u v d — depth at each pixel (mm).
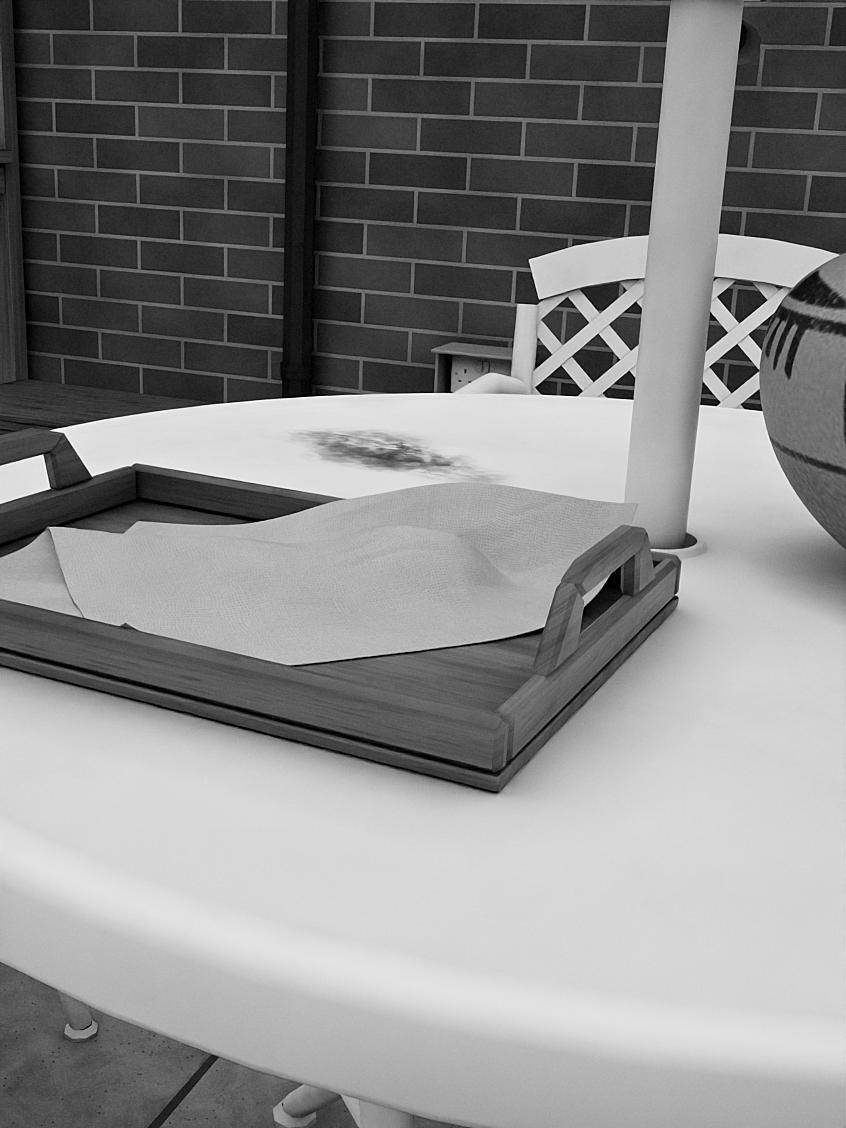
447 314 2920
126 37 3027
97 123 3111
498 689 553
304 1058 375
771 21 2531
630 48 2636
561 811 469
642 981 375
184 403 2993
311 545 664
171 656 526
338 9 2831
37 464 912
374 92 2849
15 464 909
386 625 617
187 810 457
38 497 727
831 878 433
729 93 712
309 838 442
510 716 479
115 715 528
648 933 398
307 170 2884
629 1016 354
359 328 3004
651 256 742
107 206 3159
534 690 500
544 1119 358
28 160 3205
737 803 481
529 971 377
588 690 560
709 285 742
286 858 429
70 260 3235
